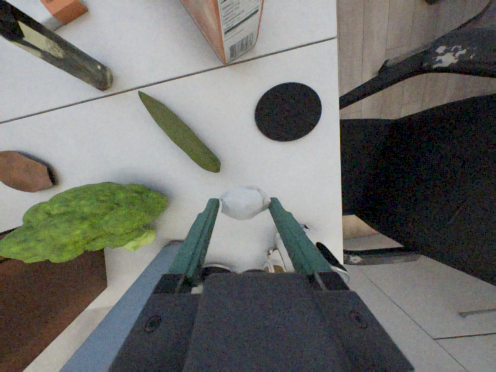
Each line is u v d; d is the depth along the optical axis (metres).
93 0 0.149
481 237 0.280
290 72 0.177
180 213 0.265
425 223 0.346
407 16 0.661
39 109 0.191
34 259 0.121
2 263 0.156
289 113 0.189
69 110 0.192
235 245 0.301
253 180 0.238
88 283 0.288
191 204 0.257
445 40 0.191
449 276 0.757
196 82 0.180
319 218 0.274
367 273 0.862
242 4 0.112
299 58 0.171
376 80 0.276
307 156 0.222
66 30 0.159
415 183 0.362
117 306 0.164
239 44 0.150
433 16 0.662
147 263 0.321
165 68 0.174
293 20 0.158
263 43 0.165
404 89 0.781
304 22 0.158
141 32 0.160
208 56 0.170
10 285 0.168
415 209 0.364
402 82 0.768
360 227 1.188
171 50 0.167
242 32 0.137
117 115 0.195
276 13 0.155
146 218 0.169
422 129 0.344
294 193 0.250
